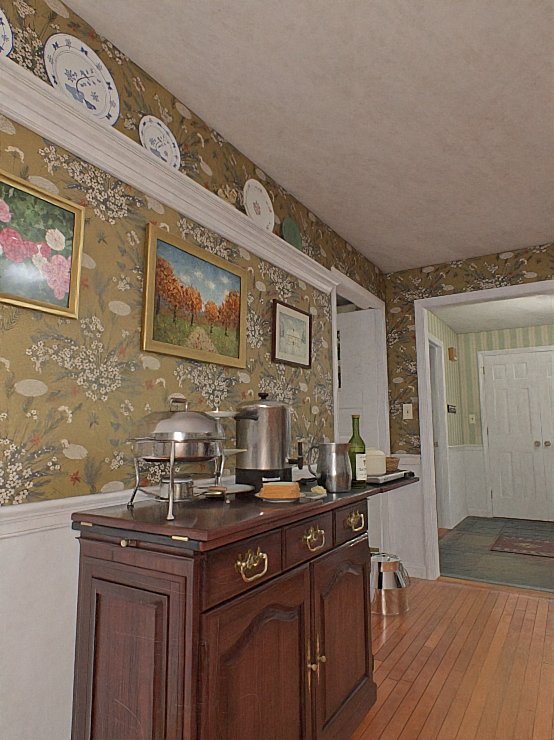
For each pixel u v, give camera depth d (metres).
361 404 3.667
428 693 1.947
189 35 1.537
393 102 1.855
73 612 1.302
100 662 1.162
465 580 3.395
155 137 1.699
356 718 1.680
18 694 1.162
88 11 1.448
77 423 1.355
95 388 1.416
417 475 3.567
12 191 1.219
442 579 3.421
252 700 1.170
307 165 2.293
